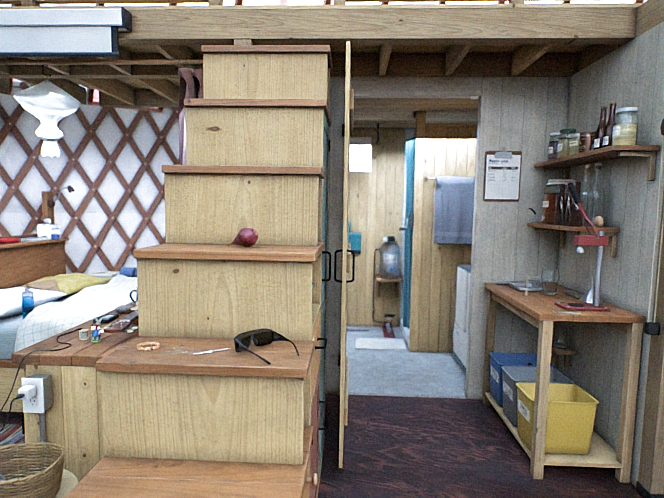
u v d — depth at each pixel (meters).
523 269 2.927
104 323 1.857
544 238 2.901
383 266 4.570
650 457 1.967
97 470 1.198
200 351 1.310
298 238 1.631
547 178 2.863
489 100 2.833
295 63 2.009
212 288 1.432
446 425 2.656
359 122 4.349
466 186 3.742
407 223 4.051
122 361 1.217
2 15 2.211
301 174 1.598
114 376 1.238
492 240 2.918
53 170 4.001
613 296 2.293
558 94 2.810
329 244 2.971
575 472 2.199
